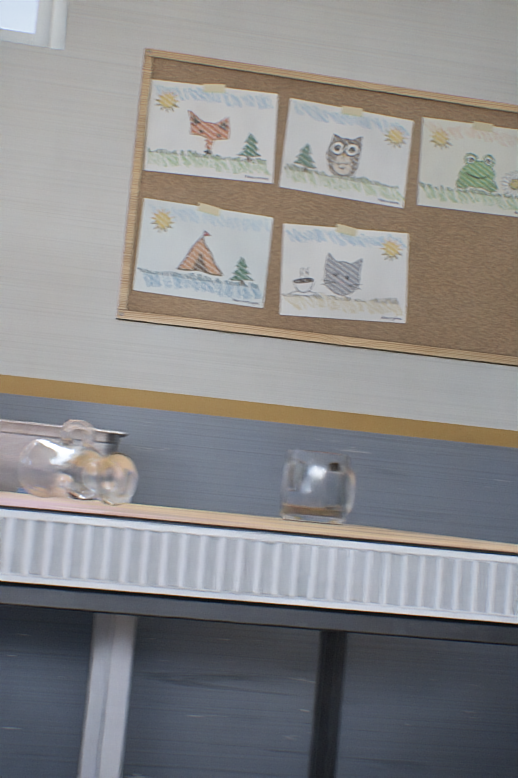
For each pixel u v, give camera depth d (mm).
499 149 3007
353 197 2934
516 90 3043
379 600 847
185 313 2843
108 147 2858
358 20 2987
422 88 3001
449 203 2974
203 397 2849
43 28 2987
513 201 3003
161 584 822
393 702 2869
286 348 2892
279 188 2905
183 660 2794
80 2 2873
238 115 2901
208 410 2849
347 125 2945
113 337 2825
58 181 2831
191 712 2788
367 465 2903
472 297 2966
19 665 2731
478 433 2956
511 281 2986
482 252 2980
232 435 2854
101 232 2839
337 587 845
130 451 2811
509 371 2982
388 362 2932
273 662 2828
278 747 2815
